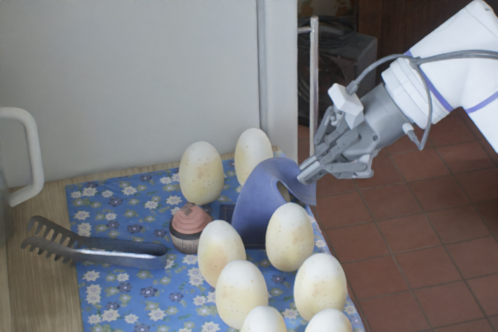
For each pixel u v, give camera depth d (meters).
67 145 1.583
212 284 1.348
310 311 1.274
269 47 1.567
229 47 1.549
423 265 2.762
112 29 1.487
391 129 1.353
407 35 3.499
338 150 1.382
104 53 1.506
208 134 1.631
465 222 2.906
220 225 1.316
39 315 1.337
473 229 2.879
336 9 3.657
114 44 1.502
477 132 3.278
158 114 1.589
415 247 2.824
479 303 2.631
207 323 1.315
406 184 3.063
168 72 1.550
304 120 3.314
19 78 1.497
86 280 1.390
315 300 1.262
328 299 1.263
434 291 2.676
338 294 1.267
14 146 1.561
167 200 1.531
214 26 1.523
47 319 1.330
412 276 2.727
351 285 2.707
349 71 3.137
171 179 1.575
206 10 1.504
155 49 1.522
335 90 1.329
